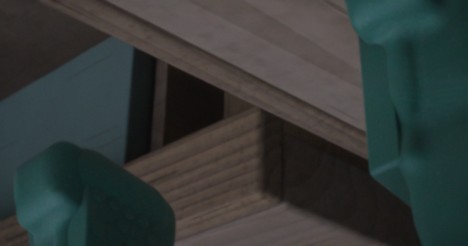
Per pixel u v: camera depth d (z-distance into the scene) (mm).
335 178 542
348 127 433
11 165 752
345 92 403
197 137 548
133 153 654
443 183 146
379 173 155
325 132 436
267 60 383
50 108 738
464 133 149
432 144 152
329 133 437
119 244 202
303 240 547
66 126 713
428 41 162
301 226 529
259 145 510
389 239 558
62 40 1744
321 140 578
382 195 566
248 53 379
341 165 549
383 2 163
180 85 682
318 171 534
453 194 144
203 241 553
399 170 154
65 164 203
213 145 535
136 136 660
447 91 155
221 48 376
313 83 397
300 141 531
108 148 664
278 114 423
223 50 377
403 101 158
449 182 146
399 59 162
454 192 145
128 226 207
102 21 364
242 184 508
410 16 163
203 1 349
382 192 567
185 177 544
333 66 385
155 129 665
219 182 522
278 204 512
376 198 561
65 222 201
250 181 504
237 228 535
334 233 537
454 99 154
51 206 200
